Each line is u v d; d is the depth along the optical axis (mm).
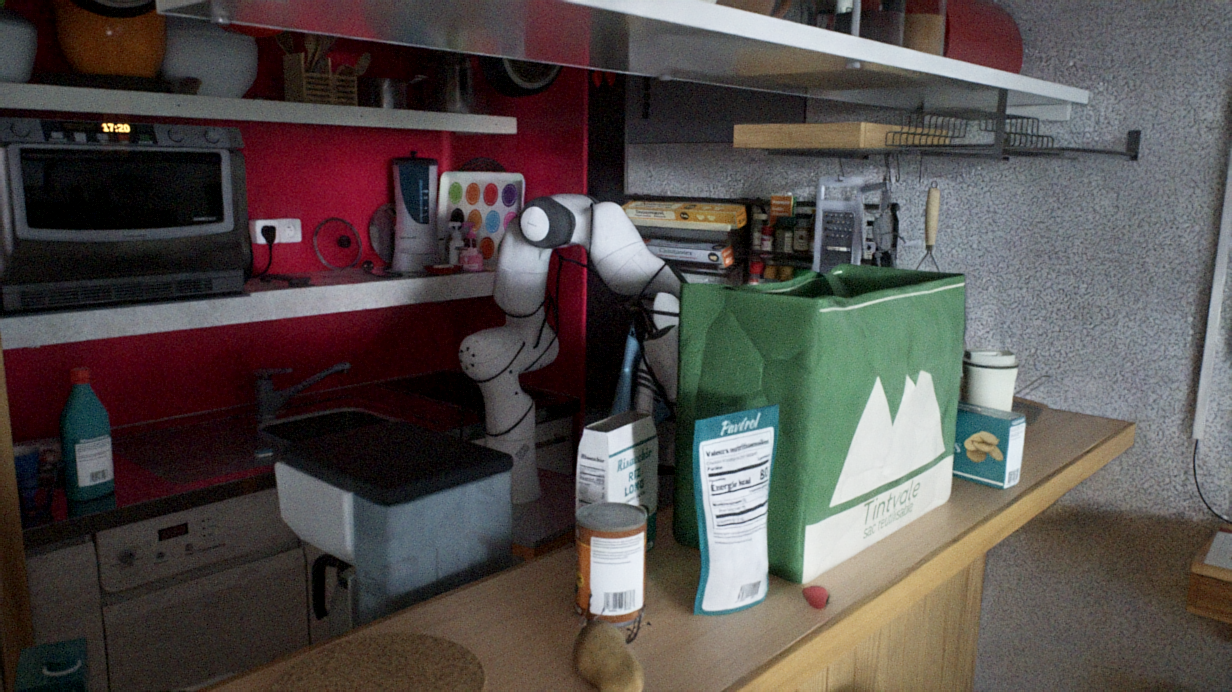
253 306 2326
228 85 2299
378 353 3014
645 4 865
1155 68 1736
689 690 861
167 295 2097
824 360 1037
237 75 2298
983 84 1460
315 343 2843
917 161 2062
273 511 2156
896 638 1767
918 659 1862
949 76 1355
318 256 2771
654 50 1110
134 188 2008
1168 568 1830
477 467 1116
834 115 2181
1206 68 1683
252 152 2618
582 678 878
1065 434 1738
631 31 962
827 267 2028
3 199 1823
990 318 1999
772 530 1100
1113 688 1928
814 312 1026
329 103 2430
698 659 916
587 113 2685
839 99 1799
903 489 1227
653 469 1157
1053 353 1922
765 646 943
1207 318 1732
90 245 1949
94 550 1883
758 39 1005
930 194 1888
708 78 1434
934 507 1335
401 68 2932
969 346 2037
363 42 2823
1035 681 2035
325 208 2806
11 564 1744
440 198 3061
